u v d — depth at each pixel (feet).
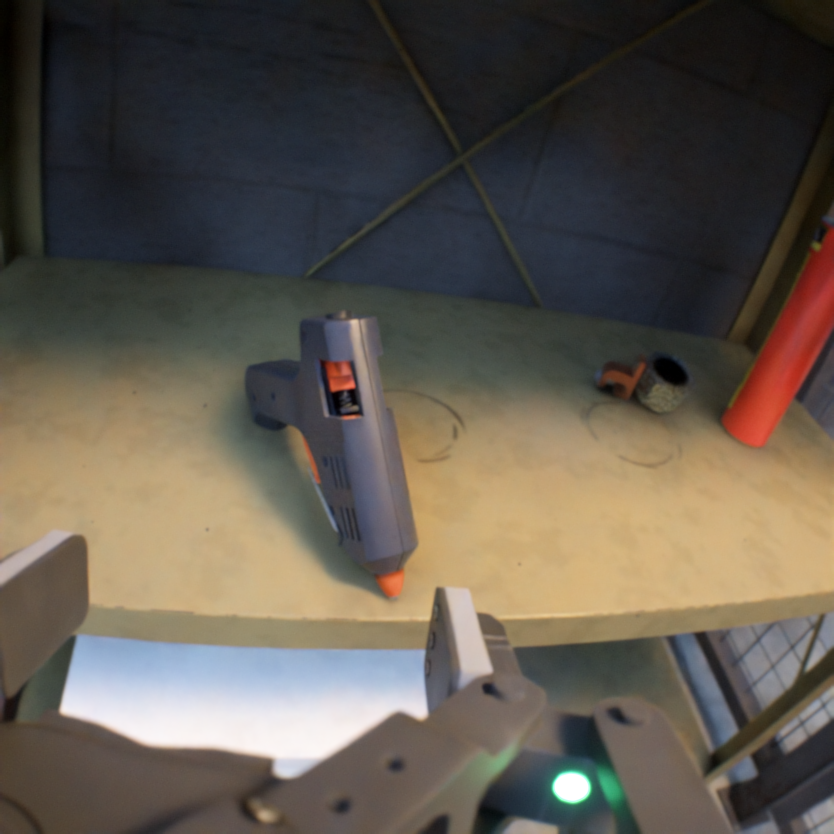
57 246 1.755
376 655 1.631
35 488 1.029
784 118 1.837
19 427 1.139
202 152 1.675
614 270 2.153
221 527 1.080
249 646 1.003
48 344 1.382
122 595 0.912
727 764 2.105
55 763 0.183
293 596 1.000
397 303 1.944
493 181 1.884
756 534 1.404
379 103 1.676
